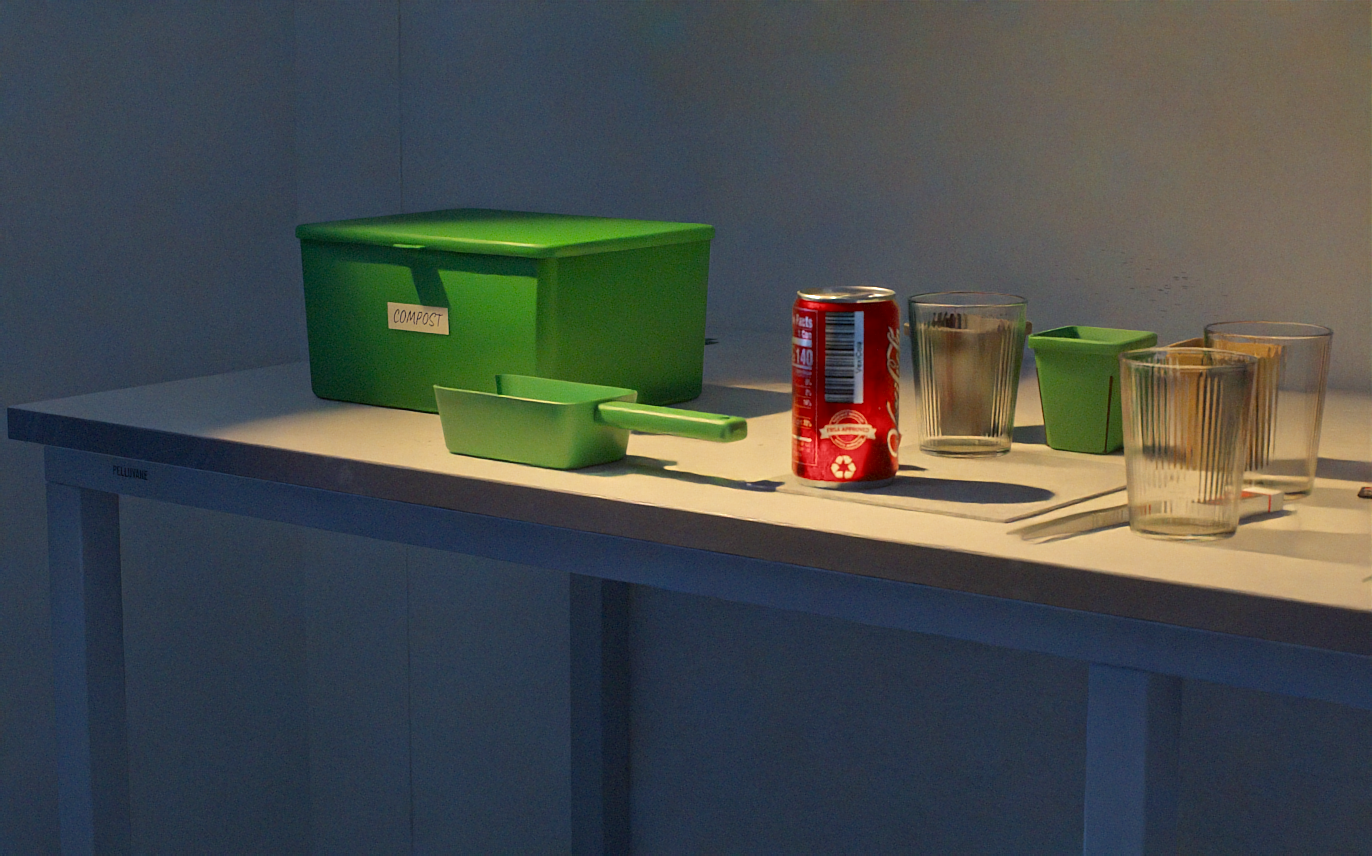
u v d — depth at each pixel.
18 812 2.673
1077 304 2.327
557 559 1.817
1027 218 2.346
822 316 1.732
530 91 2.667
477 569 2.790
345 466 1.884
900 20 2.399
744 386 2.200
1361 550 1.581
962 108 2.372
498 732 2.801
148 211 2.726
